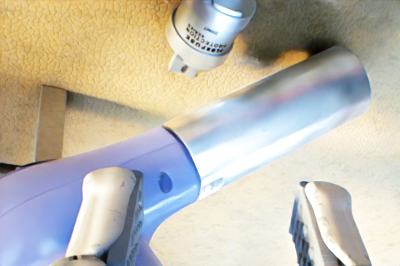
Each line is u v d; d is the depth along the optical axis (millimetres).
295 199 156
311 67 281
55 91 307
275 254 485
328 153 378
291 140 277
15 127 332
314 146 370
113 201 136
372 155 384
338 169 393
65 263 117
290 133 274
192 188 255
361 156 383
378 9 286
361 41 302
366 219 451
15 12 269
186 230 441
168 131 253
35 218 219
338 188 153
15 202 219
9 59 291
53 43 285
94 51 292
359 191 418
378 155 384
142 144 247
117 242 127
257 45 298
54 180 226
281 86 273
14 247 217
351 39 300
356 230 142
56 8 269
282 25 288
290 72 279
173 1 271
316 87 277
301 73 278
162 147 248
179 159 249
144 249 247
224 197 409
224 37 257
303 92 274
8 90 308
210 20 247
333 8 283
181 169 249
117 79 308
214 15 245
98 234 126
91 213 133
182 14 255
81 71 302
